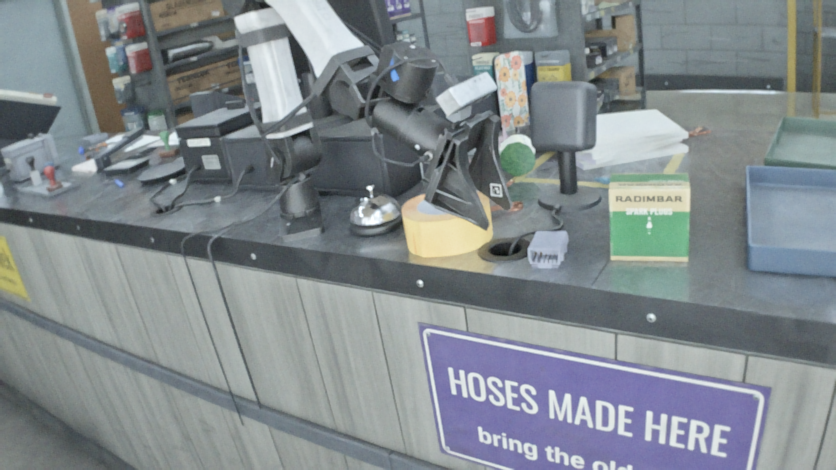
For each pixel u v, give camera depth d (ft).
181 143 4.386
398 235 2.991
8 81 15.878
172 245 3.674
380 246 2.903
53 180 5.121
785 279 2.109
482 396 2.813
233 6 2.816
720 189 2.957
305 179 3.290
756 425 2.125
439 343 2.806
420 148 2.549
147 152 6.000
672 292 2.158
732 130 3.845
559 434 2.667
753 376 2.059
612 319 2.280
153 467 5.737
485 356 2.693
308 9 2.630
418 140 2.535
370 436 3.435
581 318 2.352
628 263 2.403
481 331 2.649
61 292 5.085
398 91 2.469
